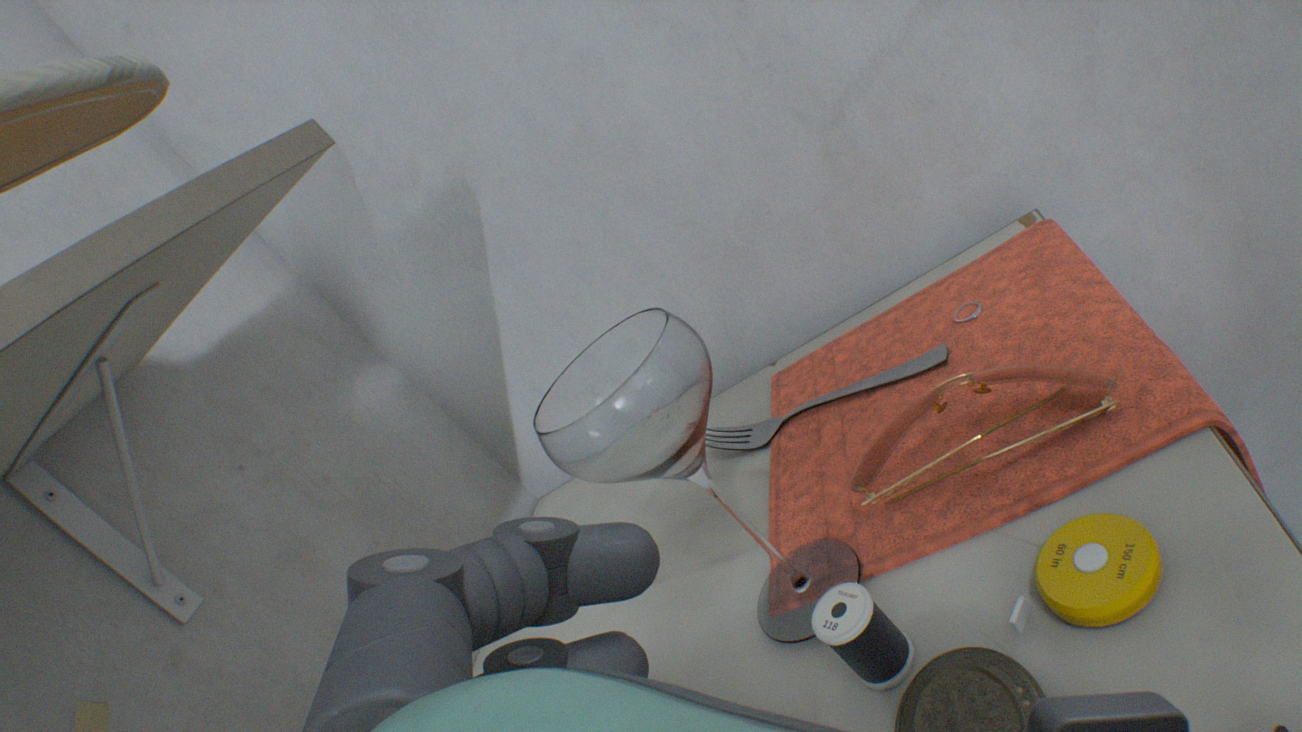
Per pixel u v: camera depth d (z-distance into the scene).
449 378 0.724
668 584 0.510
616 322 0.671
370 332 0.704
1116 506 0.327
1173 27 0.495
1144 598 0.279
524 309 0.674
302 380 0.623
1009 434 0.400
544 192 0.612
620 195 0.607
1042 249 0.506
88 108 0.354
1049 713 0.064
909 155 0.567
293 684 0.486
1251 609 0.253
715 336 0.669
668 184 0.598
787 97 0.553
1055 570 0.308
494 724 0.067
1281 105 0.512
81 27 0.566
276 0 0.546
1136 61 0.511
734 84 0.552
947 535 0.377
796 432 0.539
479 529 0.707
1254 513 0.279
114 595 0.419
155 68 0.402
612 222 0.620
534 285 0.659
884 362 0.533
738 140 0.574
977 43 0.518
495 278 0.659
